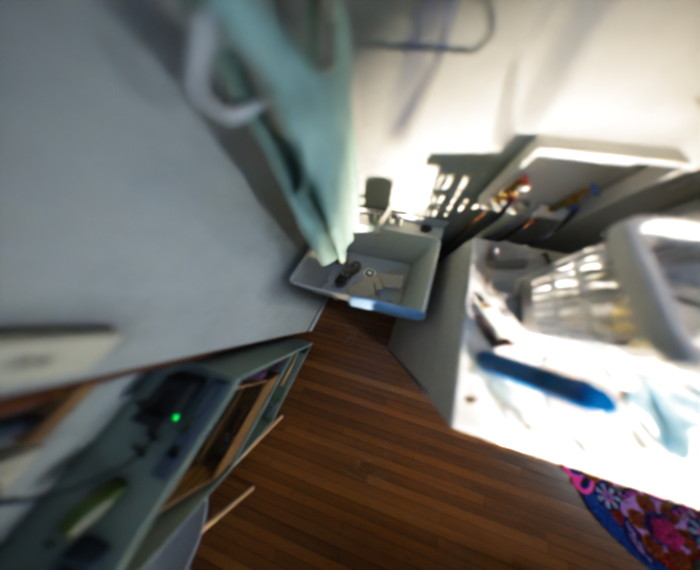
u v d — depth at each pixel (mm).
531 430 329
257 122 214
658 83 276
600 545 830
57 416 271
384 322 1362
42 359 192
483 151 432
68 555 277
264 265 528
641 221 277
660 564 793
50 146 165
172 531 409
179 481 492
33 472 301
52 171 171
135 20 181
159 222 261
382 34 297
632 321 242
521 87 316
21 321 185
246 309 527
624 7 227
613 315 438
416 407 1097
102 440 363
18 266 173
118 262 236
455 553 823
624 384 361
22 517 309
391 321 1366
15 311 180
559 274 406
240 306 497
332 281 973
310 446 1013
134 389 402
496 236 732
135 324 280
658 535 822
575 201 445
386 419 1070
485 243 567
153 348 320
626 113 314
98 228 210
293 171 330
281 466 974
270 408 879
